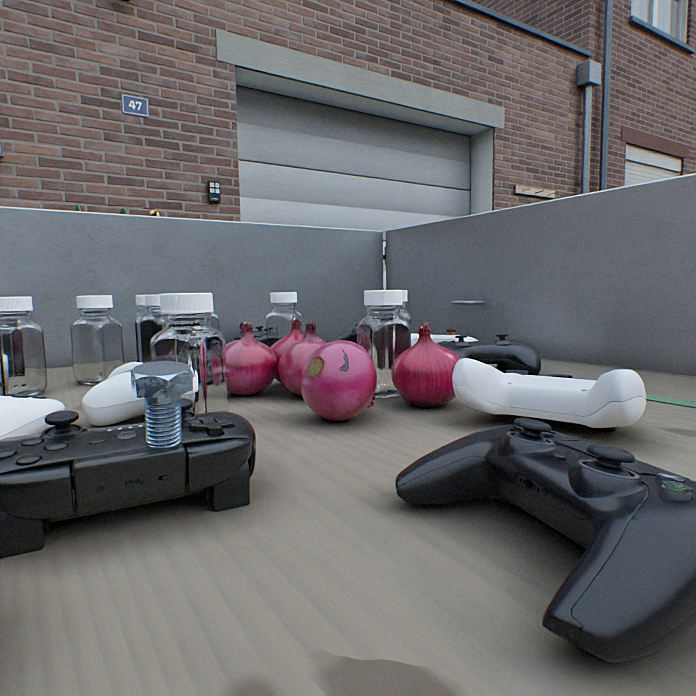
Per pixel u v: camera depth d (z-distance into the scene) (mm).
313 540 254
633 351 773
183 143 3136
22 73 2661
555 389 430
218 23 3194
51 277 892
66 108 2781
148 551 246
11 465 245
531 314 924
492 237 988
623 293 780
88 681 163
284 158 3839
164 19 3021
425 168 4600
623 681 160
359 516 280
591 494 207
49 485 241
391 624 189
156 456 262
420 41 4077
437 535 257
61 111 2770
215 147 3246
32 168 2718
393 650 175
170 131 3087
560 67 5056
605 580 168
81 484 248
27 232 867
